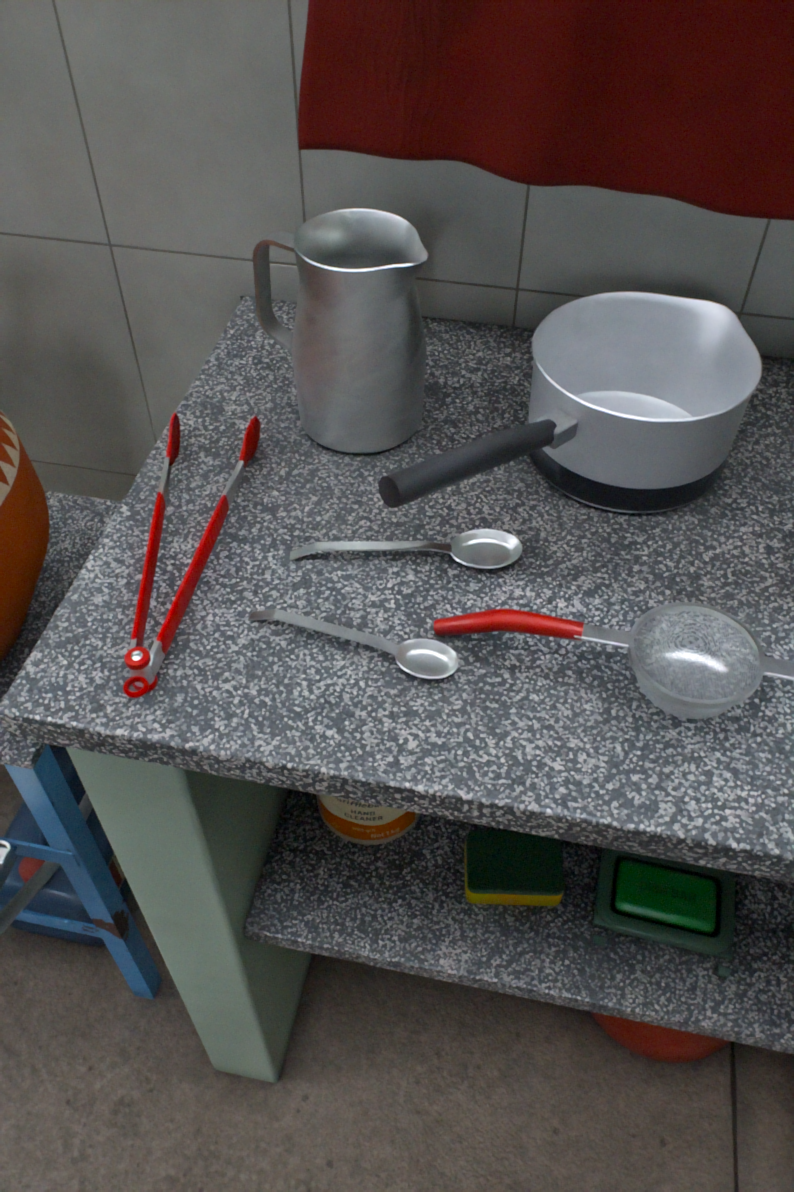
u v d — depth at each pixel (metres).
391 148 0.728
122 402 1.067
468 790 0.560
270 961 1.072
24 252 0.947
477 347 0.874
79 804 1.354
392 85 0.693
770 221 0.777
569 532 0.708
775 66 0.629
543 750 0.579
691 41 0.633
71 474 1.171
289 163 0.824
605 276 0.841
